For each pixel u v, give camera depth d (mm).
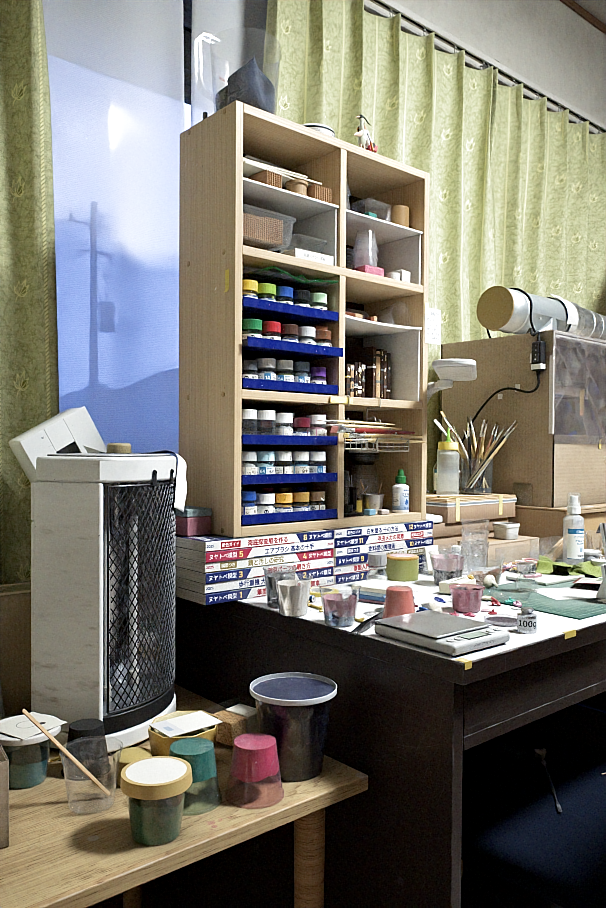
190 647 1222
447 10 2031
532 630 925
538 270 2173
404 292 1392
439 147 1941
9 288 1232
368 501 1395
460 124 1921
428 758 841
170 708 1034
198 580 1090
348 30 1698
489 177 1995
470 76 2006
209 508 1157
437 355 1870
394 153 1761
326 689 901
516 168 2096
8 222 1229
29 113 1210
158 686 999
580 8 2457
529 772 1148
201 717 929
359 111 1676
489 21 2155
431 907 839
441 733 826
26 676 1075
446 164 1943
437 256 1953
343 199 1257
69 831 752
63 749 802
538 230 2172
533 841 959
